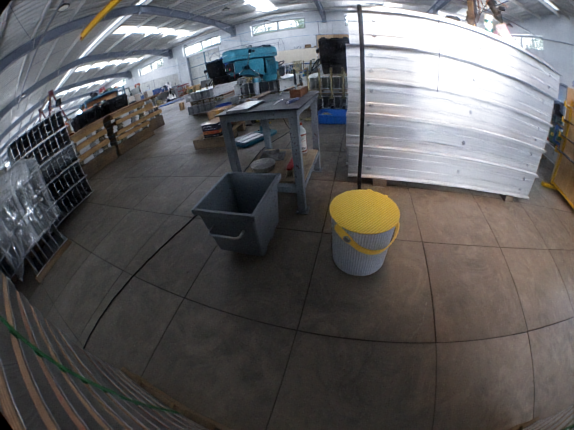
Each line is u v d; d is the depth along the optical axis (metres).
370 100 1.073
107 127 2.954
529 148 0.831
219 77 4.104
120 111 2.692
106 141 2.569
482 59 0.672
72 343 0.268
